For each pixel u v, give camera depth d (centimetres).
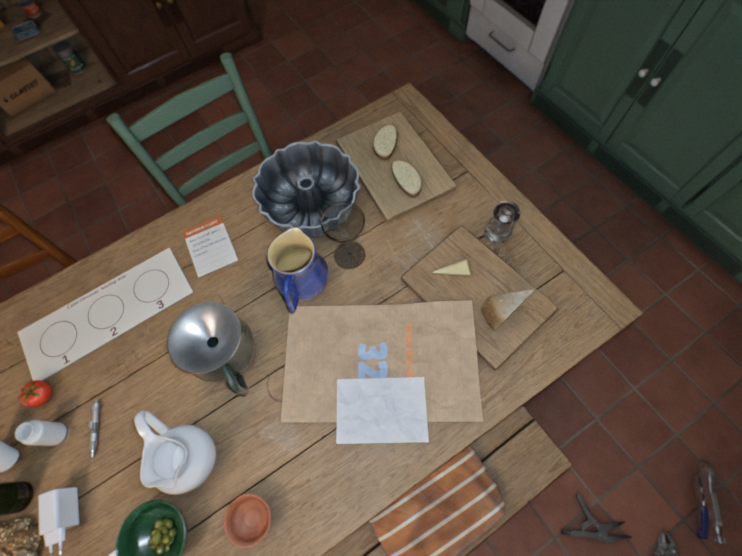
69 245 197.7
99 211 204.6
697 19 135.8
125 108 231.3
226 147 216.4
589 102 186.7
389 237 103.7
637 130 174.7
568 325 92.6
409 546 99.3
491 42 219.1
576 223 188.2
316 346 93.6
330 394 89.2
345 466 83.6
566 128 206.5
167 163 123.0
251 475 83.9
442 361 90.7
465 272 96.5
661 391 158.1
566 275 97.3
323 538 78.9
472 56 233.0
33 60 228.1
